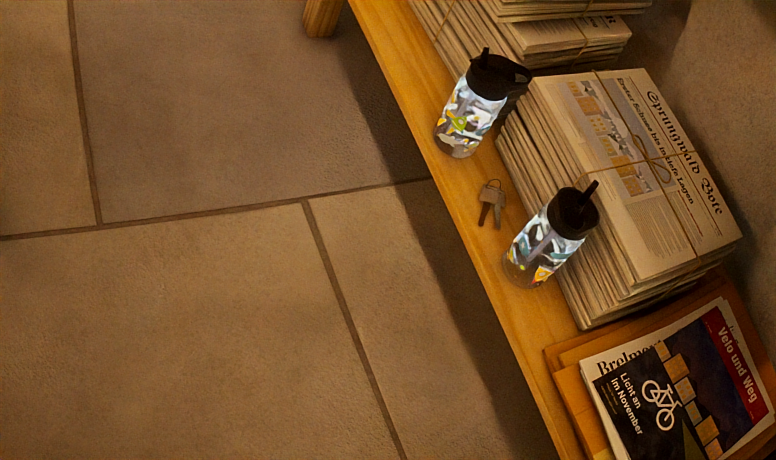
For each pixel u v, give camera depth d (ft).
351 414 3.038
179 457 2.693
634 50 4.015
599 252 2.733
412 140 4.228
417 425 3.068
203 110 3.976
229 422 2.869
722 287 3.099
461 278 3.679
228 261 3.410
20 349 2.794
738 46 3.247
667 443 2.395
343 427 2.985
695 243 2.703
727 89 3.366
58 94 3.772
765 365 2.823
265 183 3.769
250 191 3.712
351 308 3.412
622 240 2.618
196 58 4.212
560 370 2.614
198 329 3.132
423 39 3.832
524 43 3.143
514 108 3.583
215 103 4.030
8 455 2.439
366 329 3.353
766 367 2.816
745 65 3.213
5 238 3.139
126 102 3.868
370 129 4.200
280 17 4.624
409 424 3.064
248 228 3.563
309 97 4.241
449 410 3.155
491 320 3.548
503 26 3.267
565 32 3.281
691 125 3.627
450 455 2.993
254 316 3.253
